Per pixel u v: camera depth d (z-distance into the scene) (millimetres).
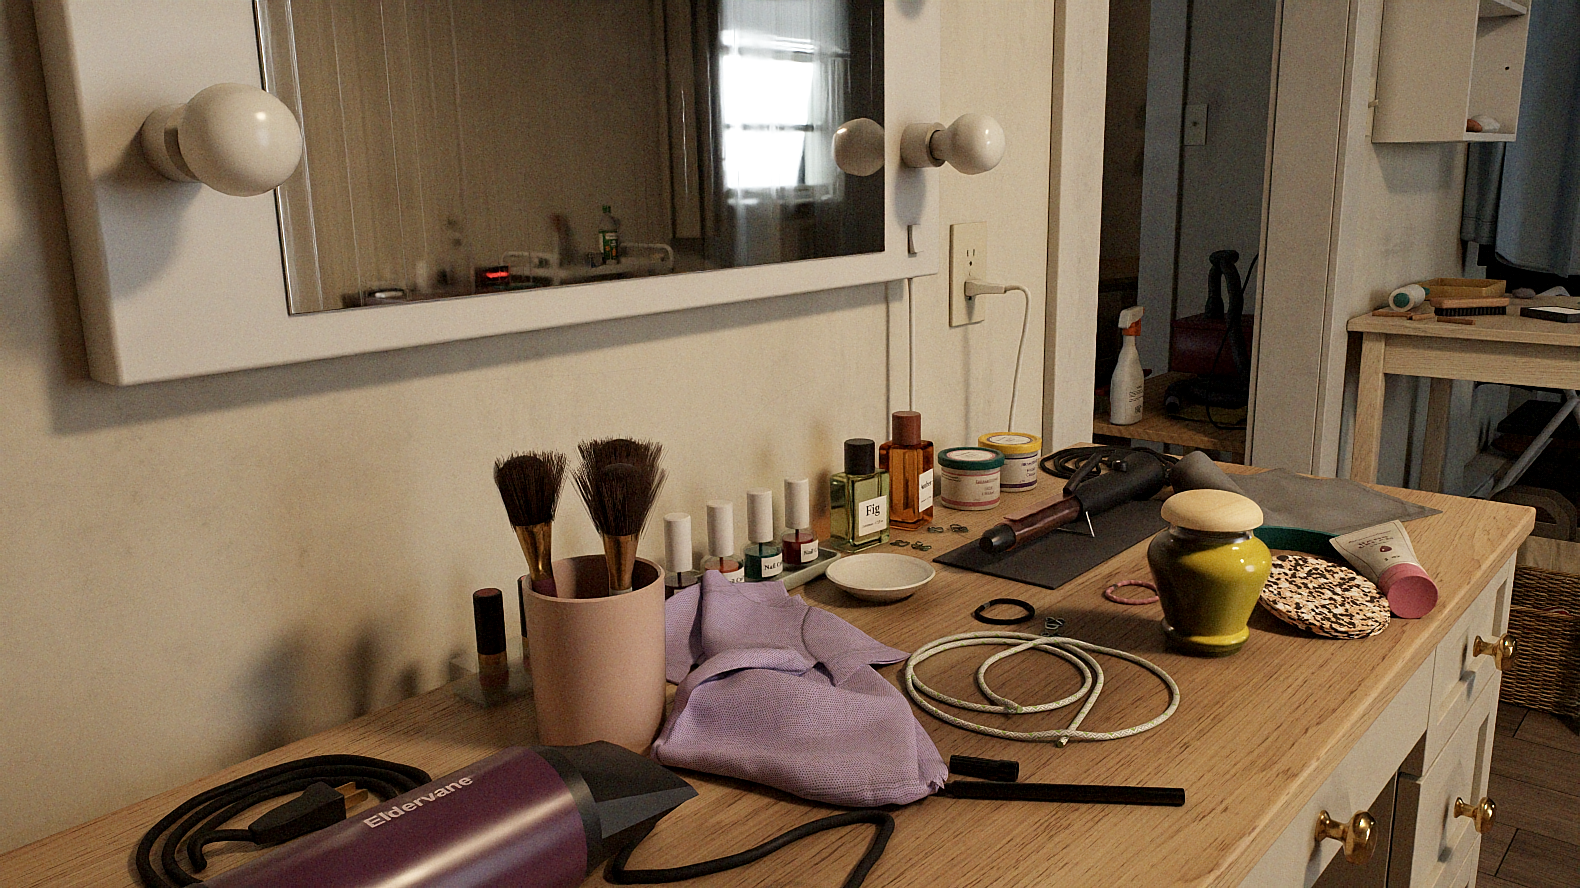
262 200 701
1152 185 3560
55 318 667
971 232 1353
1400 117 2415
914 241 1194
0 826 680
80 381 681
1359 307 2552
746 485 1128
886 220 1165
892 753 676
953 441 1394
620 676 706
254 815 658
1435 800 1091
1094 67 1495
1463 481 3810
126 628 718
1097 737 723
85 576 697
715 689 740
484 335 832
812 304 1166
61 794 703
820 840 624
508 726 759
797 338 1156
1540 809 2069
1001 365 1454
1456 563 1031
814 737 710
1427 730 984
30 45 641
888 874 593
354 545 826
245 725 783
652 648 720
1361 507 1179
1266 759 700
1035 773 689
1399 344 2411
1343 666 826
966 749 718
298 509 791
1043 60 1434
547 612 697
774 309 1125
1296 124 2338
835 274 1116
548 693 713
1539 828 2011
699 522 1086
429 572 875
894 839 624
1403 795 1005
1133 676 816
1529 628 2403
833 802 653
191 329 680
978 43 1324
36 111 647
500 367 898
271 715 796
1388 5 2392
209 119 589
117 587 711
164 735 744
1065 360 1539
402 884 485
